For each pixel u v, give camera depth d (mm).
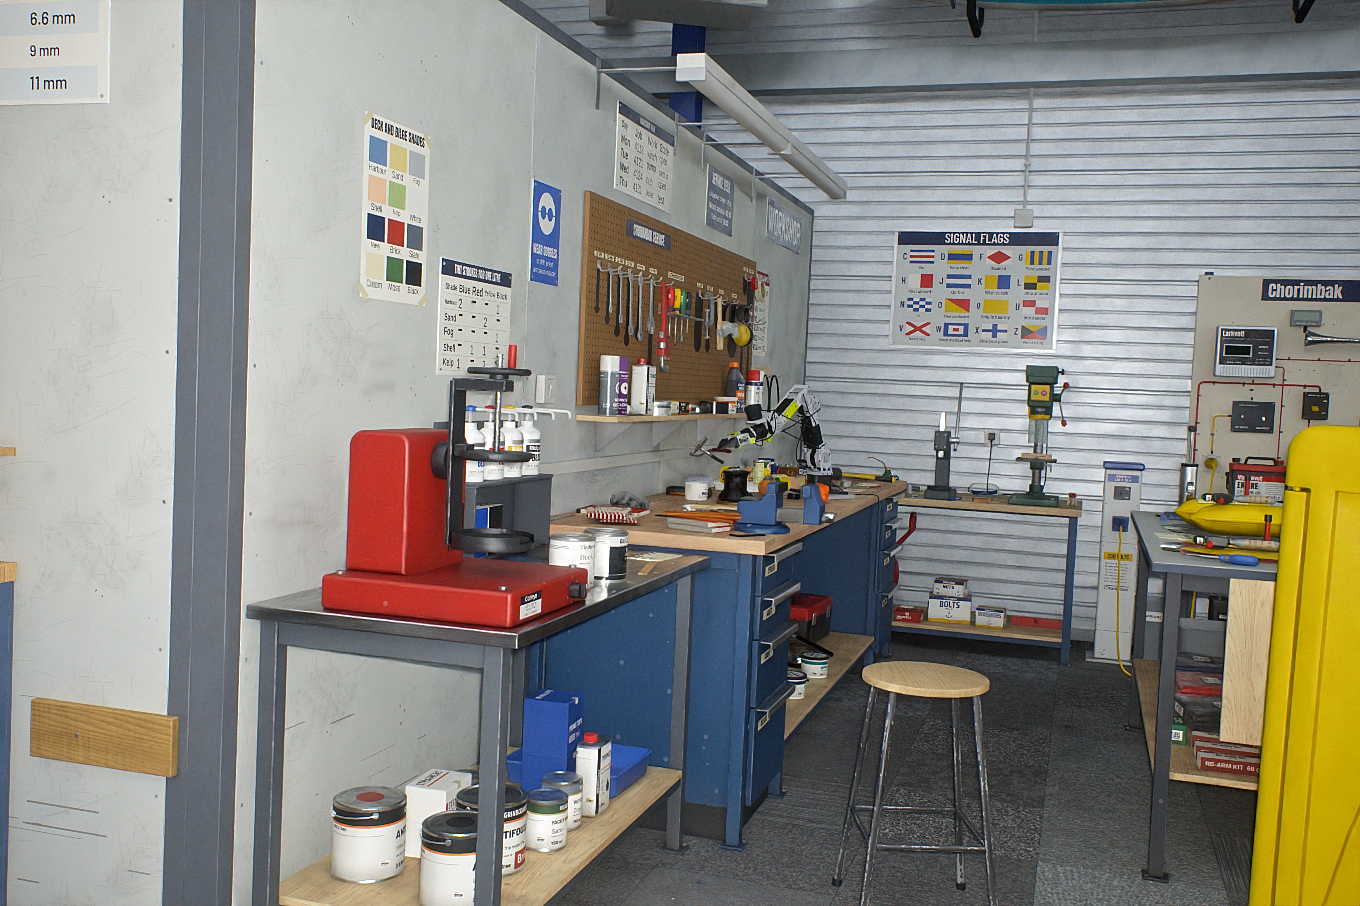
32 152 2633
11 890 2723
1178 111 6923
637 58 7663
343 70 2815
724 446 4791
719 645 3734
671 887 3390
